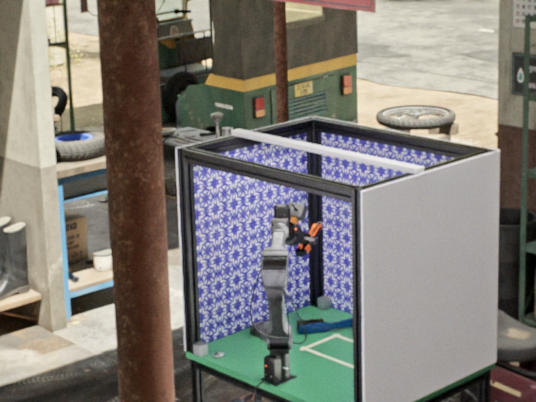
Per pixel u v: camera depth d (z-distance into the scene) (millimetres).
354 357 3807
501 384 4649
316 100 10620
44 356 6966
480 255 4102
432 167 3911
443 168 3899
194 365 4431
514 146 7252
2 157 7403
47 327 7355
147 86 1265
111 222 1305
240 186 4496
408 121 9057
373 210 3703
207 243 4429
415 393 3977
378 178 4508
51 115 7081
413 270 3875
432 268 3939
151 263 1305
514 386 4606
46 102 7046
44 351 7036
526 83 6626
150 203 1292
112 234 1308
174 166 11054
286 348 4137
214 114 9036
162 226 1309
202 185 4371
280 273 3951
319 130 4628
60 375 6705
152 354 1327
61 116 12023
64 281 7402
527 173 6729
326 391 4072
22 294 7332
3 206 7499
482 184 4050
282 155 4616
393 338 3859
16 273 7293
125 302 1315
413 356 3941
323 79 10624
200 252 4413
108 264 7737
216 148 4348
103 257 7707
